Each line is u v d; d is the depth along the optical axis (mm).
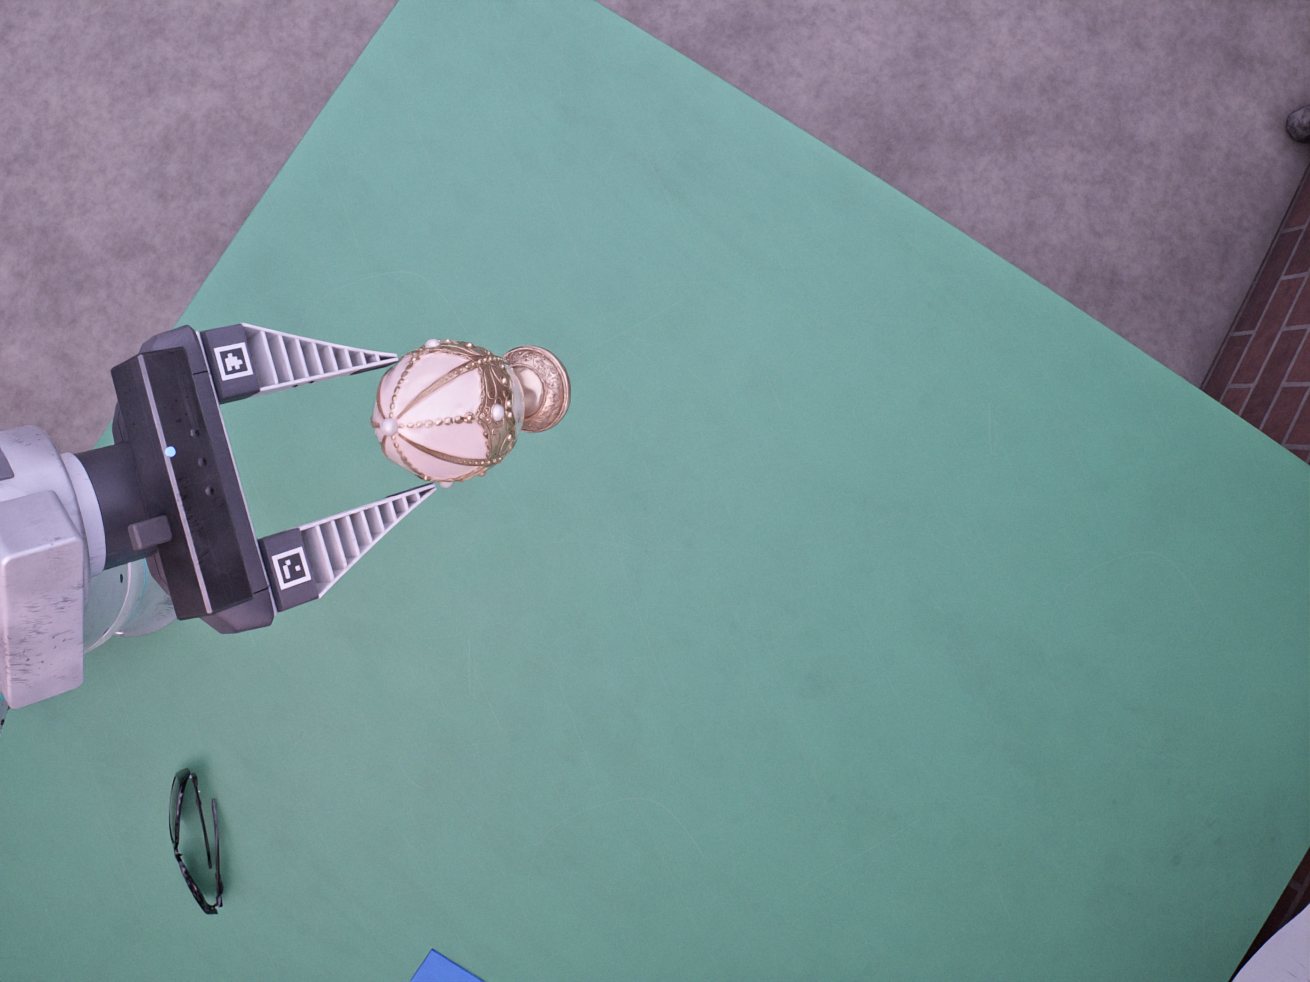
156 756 1067
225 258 1117
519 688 1073
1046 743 1065
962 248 1115
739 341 1107
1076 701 1069
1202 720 1066
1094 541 1085
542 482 1093
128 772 1066
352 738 1069
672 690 1073
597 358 1105
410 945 1048
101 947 1048
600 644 1077
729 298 1111
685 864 1055
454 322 1110
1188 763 1061
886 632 1077
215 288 1114
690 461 1095
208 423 568
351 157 1127
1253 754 1061
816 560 1085
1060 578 1081
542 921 1050
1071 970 1041
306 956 1047
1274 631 1074
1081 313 1108
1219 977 1038
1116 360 1103
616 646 1077
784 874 1054
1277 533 1084
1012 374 1102
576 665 1075
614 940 1048
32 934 1049
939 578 1082
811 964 1044
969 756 1064
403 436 618
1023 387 1101
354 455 1097
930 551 1085
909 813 1059
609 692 1073
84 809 1062
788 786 1063
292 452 1097
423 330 1109
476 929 1050
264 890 1054
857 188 1122
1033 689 1070
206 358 590
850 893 1051
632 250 1116
